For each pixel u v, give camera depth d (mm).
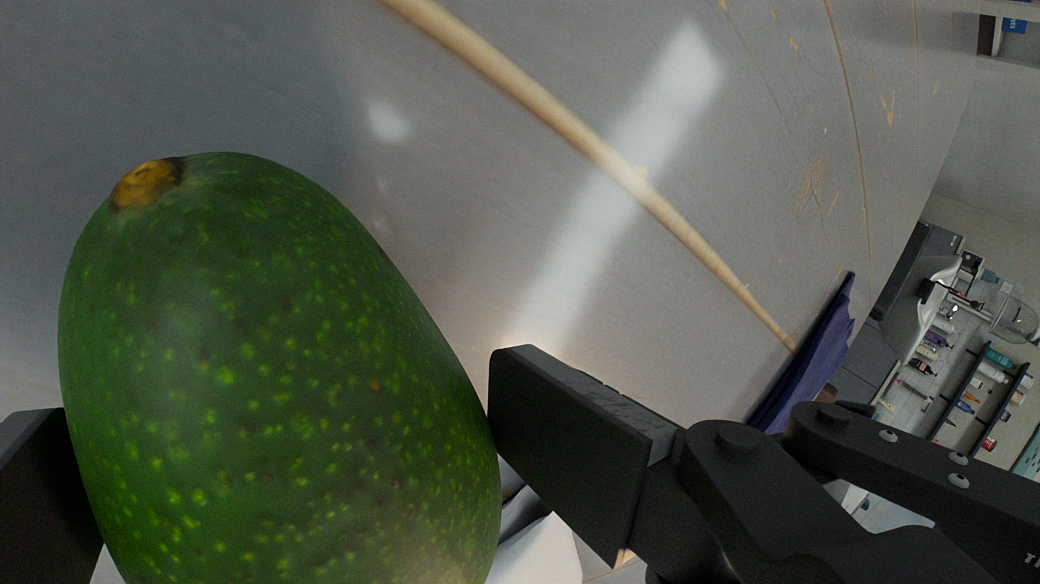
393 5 65
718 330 192
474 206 94
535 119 91
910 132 255
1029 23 783
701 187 134
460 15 72
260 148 65
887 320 1453
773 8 112
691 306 167
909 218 380
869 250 311
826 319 290
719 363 213
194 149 59
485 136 87
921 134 280
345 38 64
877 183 248
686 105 113
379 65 69
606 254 125
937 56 233
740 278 180
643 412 50
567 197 107
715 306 179
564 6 81
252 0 53
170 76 51
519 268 110
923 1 178
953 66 277
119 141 51
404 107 76
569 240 114
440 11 69
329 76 66
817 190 188
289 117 66
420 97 76
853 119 180
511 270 109
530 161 96
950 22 227
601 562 296
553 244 112
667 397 196
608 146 106
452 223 94
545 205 104
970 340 2176
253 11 54
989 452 1877
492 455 61
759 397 297
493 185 94
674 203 130
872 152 217
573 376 61
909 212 367
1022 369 1778
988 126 1617
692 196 133
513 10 76
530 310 119
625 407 52
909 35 184
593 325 137
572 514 56
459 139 85
